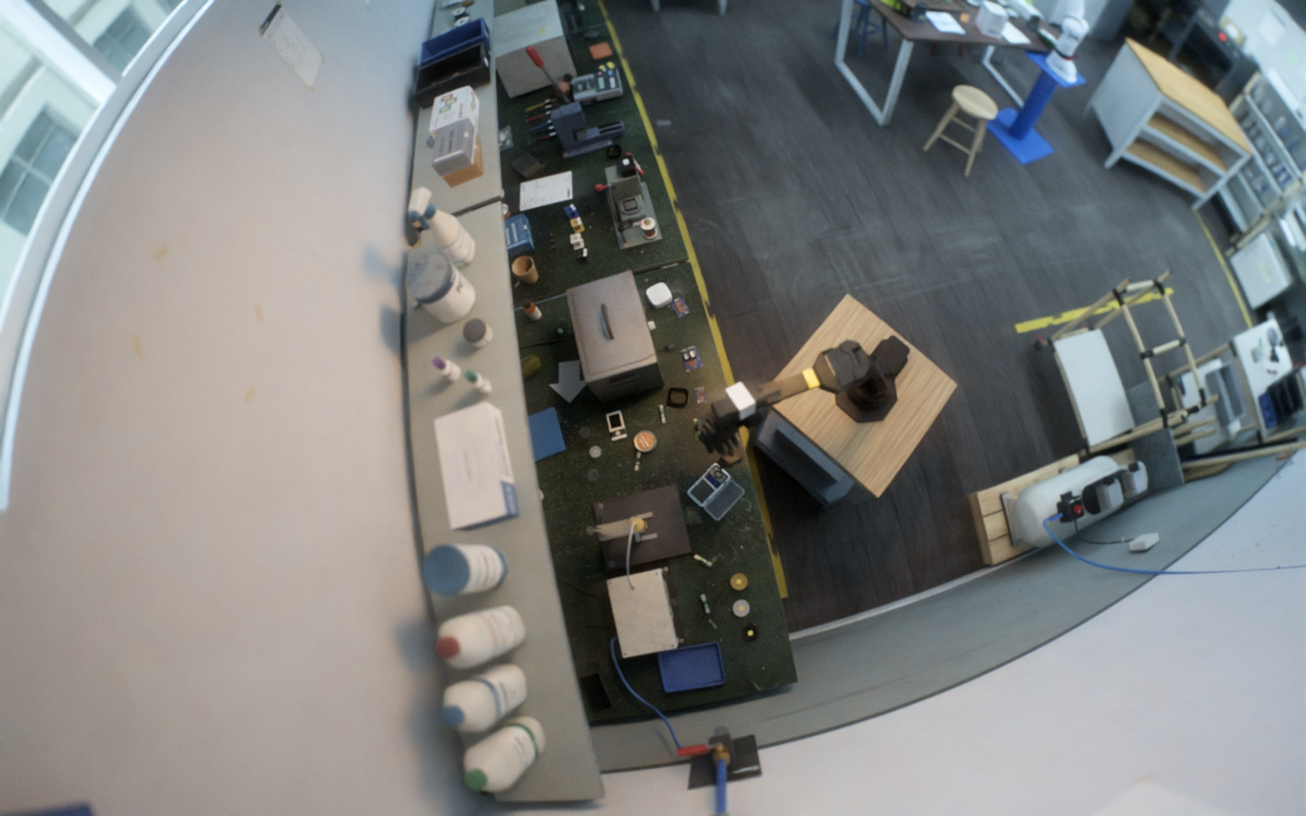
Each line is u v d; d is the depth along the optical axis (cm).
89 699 20.6
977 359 208.5
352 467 80.7
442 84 119.9
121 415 34.5
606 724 129.8
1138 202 210.4
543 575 86.8
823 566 198.9
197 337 48.4
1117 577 95.8
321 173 81.3
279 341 66.3
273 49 61.4
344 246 88.9
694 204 251.8
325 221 82.4
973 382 206.3
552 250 165.2
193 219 47.3
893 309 221.2
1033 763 45.6
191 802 26.7
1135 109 168.2
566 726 79.2
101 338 32.0
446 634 67.1
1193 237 195.7
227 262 54.9
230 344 54.9
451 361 100.6
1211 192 171.5
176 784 26.2
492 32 134.3
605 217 165.4
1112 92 186.5
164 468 40.2
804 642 175.7
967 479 196.5
